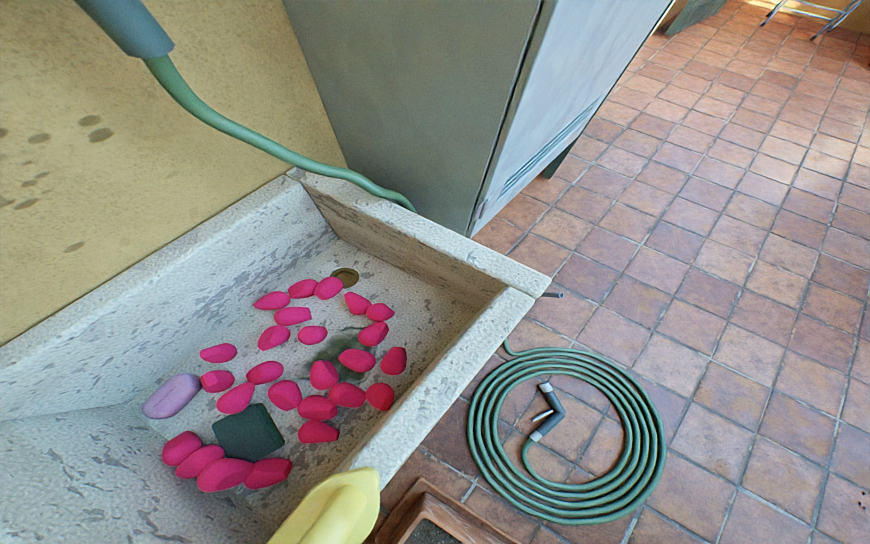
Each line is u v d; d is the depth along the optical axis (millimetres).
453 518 700
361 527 228
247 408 445
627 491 804
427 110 320
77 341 333
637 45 474
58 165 252
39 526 263
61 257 301
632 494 788
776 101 1642
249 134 273
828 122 1573
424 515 629
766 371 965
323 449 451
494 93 262
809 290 1108
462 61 251
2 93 206
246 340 520
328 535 194
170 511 343
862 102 1667
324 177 430
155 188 322
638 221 1224
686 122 1527
